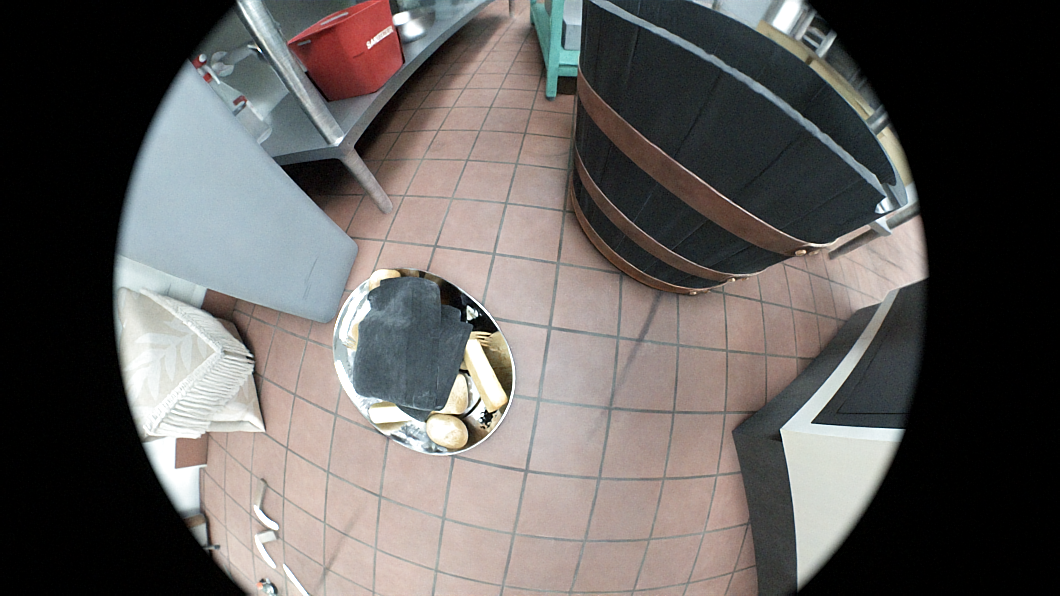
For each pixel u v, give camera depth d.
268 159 0.274
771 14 0.965
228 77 0.314
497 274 0.558
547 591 0.328
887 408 0.131
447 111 0.770
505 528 0.385
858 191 0.107
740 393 0.453
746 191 0.195
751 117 0.136
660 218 0.326
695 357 0.488
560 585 0.332
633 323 0.517
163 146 0.104
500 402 0.410
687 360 0.486
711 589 0.286
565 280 0.551
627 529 0.373
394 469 0.423
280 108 0.479
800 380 0.423
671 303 0.529
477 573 0.346
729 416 0.438
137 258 0.107
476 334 0.510
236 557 0.270
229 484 0.360
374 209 0.630
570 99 0.783
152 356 0.198
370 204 0.637
